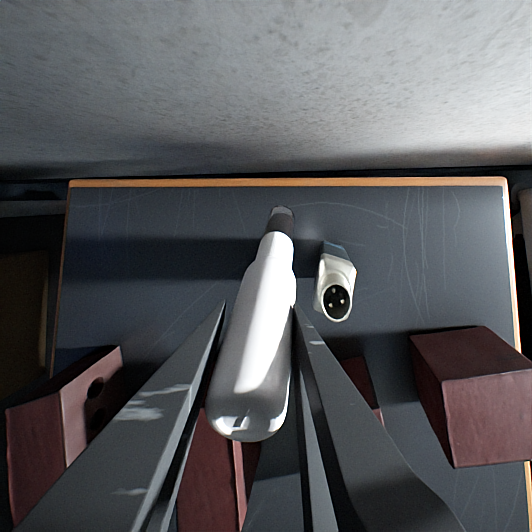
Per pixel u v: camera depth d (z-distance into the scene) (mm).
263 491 199
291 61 126
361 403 64
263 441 202
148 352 215
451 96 175
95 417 193
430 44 115
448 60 129
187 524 153
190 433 66
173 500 59
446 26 103
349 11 93
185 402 56
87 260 227
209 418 70
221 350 79
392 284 208
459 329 201
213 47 113
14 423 167
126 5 88
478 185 213
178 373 61
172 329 216
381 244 212
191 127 235
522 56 126
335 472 51
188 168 529
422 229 211
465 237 208
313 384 68
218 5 89
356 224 215
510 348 169
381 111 203
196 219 224
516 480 188
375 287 209
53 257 551
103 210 231
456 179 216
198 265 220
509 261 206
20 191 781
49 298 543
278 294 95
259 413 70
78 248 229
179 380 59
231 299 215
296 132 261
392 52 120
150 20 96
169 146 314
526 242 510
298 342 86
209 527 152
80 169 507
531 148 384
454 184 215
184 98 169
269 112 199
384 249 211
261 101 177
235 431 74
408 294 206
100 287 224
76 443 169
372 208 215
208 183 229
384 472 50
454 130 267
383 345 204
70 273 227
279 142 306
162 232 225
